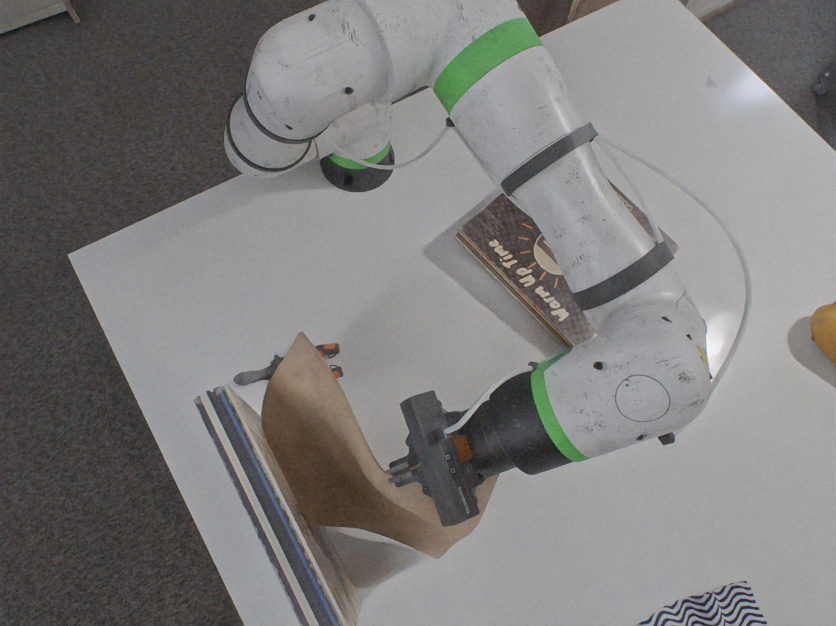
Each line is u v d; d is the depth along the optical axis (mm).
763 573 925
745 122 1277
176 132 2033
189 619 1476
